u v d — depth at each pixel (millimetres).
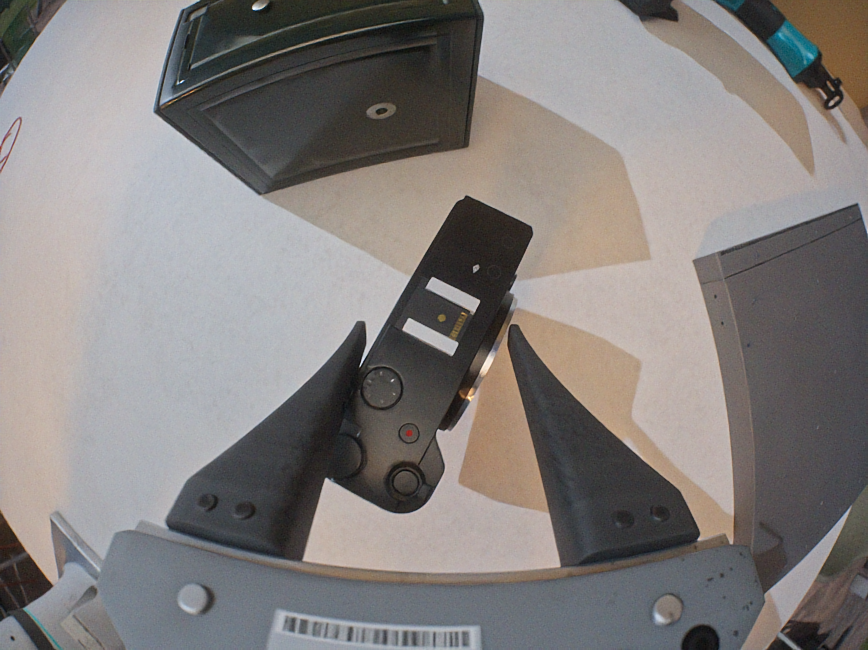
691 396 245
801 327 212
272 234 253
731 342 223
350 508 249
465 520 247
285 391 251
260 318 252
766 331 213
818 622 1070
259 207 253
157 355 253
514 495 247
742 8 219
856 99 229
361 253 251
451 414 146
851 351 210
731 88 247
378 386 129
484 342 139
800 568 237
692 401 245
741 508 229
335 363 117
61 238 259
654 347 246
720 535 59
